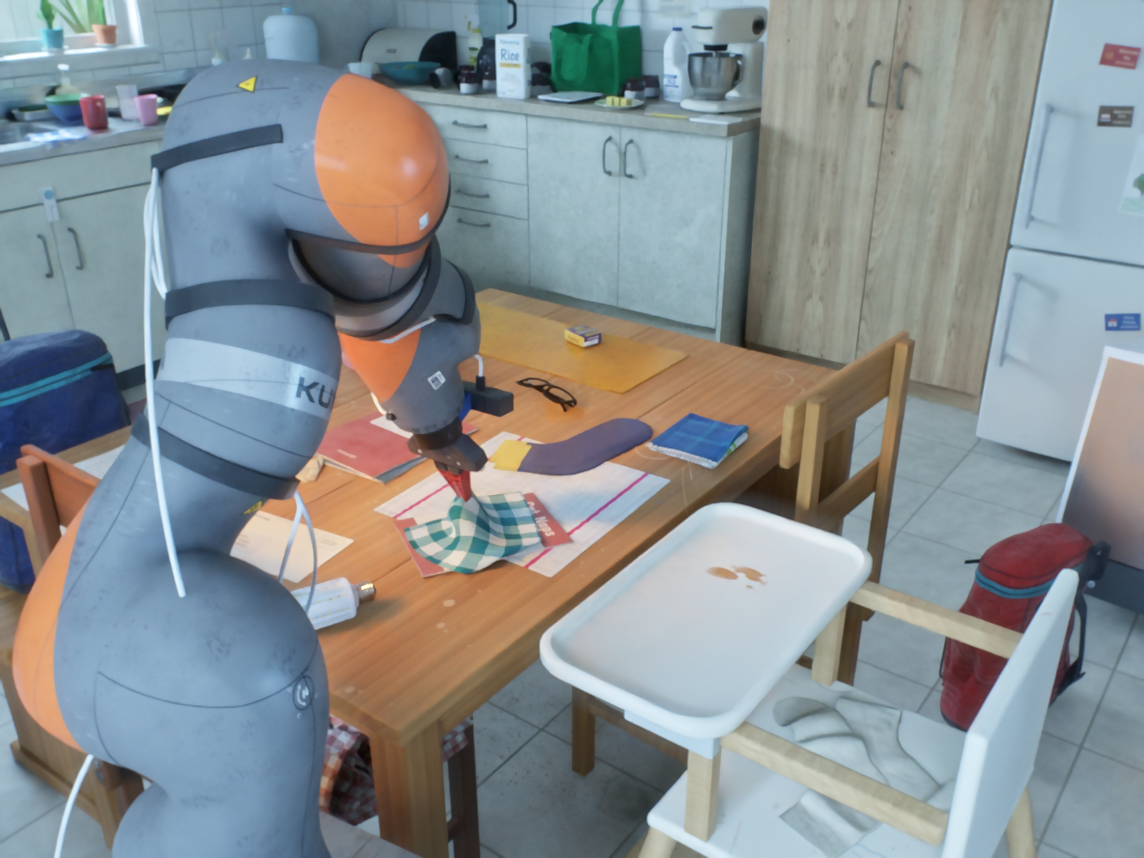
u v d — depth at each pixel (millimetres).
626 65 4195
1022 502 3049
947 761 1290
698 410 1821
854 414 1648
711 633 1227
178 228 811
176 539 802
